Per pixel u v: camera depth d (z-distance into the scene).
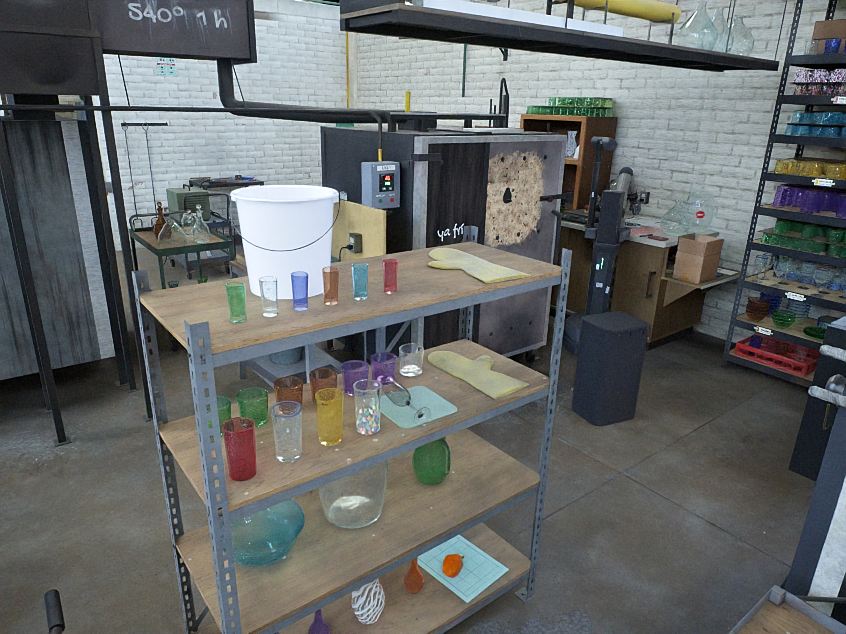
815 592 1.425
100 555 2.504
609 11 3.083
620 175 4.493
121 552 2.524
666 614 2.281
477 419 1.828
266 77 8.058
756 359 4.326
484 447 2.354
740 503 2.942
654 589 2.400
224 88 3.497
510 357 4.604
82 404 3.736
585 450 3.372
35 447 3.264
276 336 1.313
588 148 5.259
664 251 4.476
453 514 1.962
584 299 5.161
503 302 4.065
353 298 1.556
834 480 1.341
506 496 2.060
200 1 3.159
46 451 3.230
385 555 1.776
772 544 2.665
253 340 1.280
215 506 1.334
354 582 1.693
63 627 1.502
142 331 1.567
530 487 2.124
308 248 1.503
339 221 3.582
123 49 3.003
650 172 5.312
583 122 5.155
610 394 3.564
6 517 2.713
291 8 7.999
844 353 1.245
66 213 3.517
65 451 3.235
